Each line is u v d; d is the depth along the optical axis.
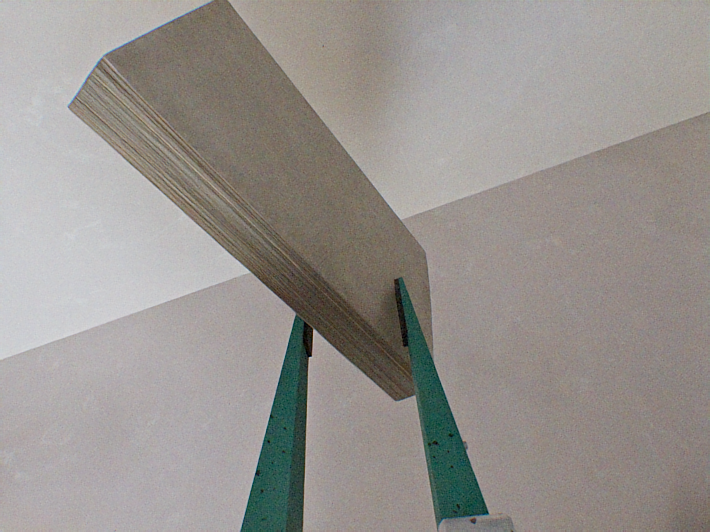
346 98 0.446
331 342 0.189
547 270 0.616
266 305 0.588
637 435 0.500
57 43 0.308
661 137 0.756
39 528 0.453
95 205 0.426
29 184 0.382
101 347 0.557
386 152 0.533
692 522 0.455
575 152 0.716
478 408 0.517
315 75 0.411
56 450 0.493
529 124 0.605
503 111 0.561
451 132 0.553
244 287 0.603
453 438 0.139
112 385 0.532
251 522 0.125
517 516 0.458
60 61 0.317
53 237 0.436
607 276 0.611
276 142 0.178
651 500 0.466
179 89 0.141
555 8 0.463
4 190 0.377
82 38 0.312
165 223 0.481
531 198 0.685
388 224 0.246
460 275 0.612
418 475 0.479
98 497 0.468
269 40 0.367
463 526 0.115
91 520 0.457
